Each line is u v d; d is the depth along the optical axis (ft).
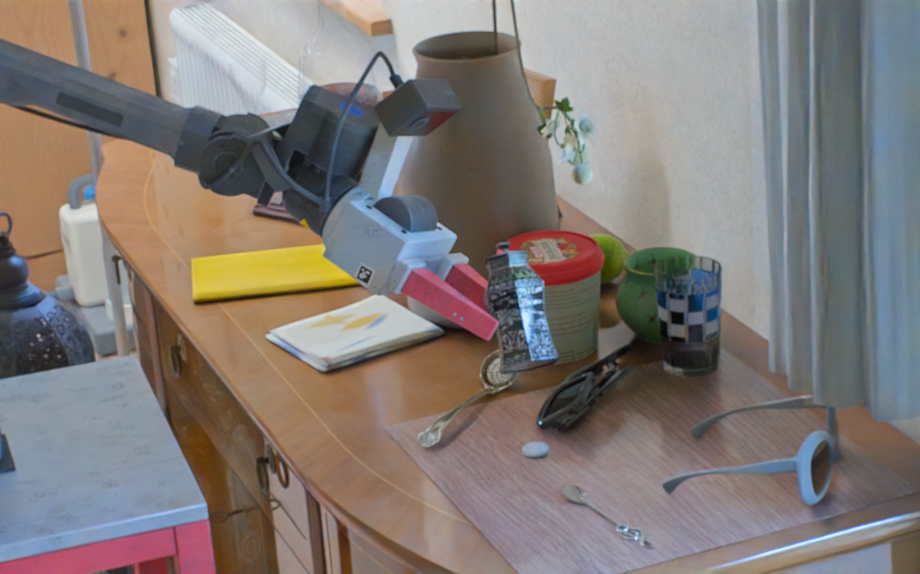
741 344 7.674
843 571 6.537
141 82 15.844
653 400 7.300
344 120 6.334
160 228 9.156
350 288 8.401
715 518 6.525
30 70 6.434
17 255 10.422
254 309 8.273
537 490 6.767
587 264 7.513
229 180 6.453
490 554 6.425
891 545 6.575
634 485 6.753
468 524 6.602
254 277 8.536
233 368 7.783
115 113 6.447
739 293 8.070
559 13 9.068
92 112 6.453
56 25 15.472
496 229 7.768
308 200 6.462
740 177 7.873
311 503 7.297
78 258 15.130
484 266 7.807
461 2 10.079
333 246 6.372
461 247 7.792
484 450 7.044
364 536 6.660
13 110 15.554
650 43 8.330
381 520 6.663
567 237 7.727
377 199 6.428
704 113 8.032
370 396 7.488
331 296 8.340
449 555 6.436
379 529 6.612
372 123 6.425
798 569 6.470
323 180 6.443
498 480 6.846
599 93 8.861
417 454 7.051
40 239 15.940
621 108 8.694
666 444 6.995
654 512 6.585
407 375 7.626
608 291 8.198
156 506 6.662
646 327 7.640
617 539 6.449
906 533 6.500
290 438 7.230
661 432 7.076
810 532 6.415
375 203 6.383
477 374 7.594
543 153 7.850
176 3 15.110
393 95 6.291
